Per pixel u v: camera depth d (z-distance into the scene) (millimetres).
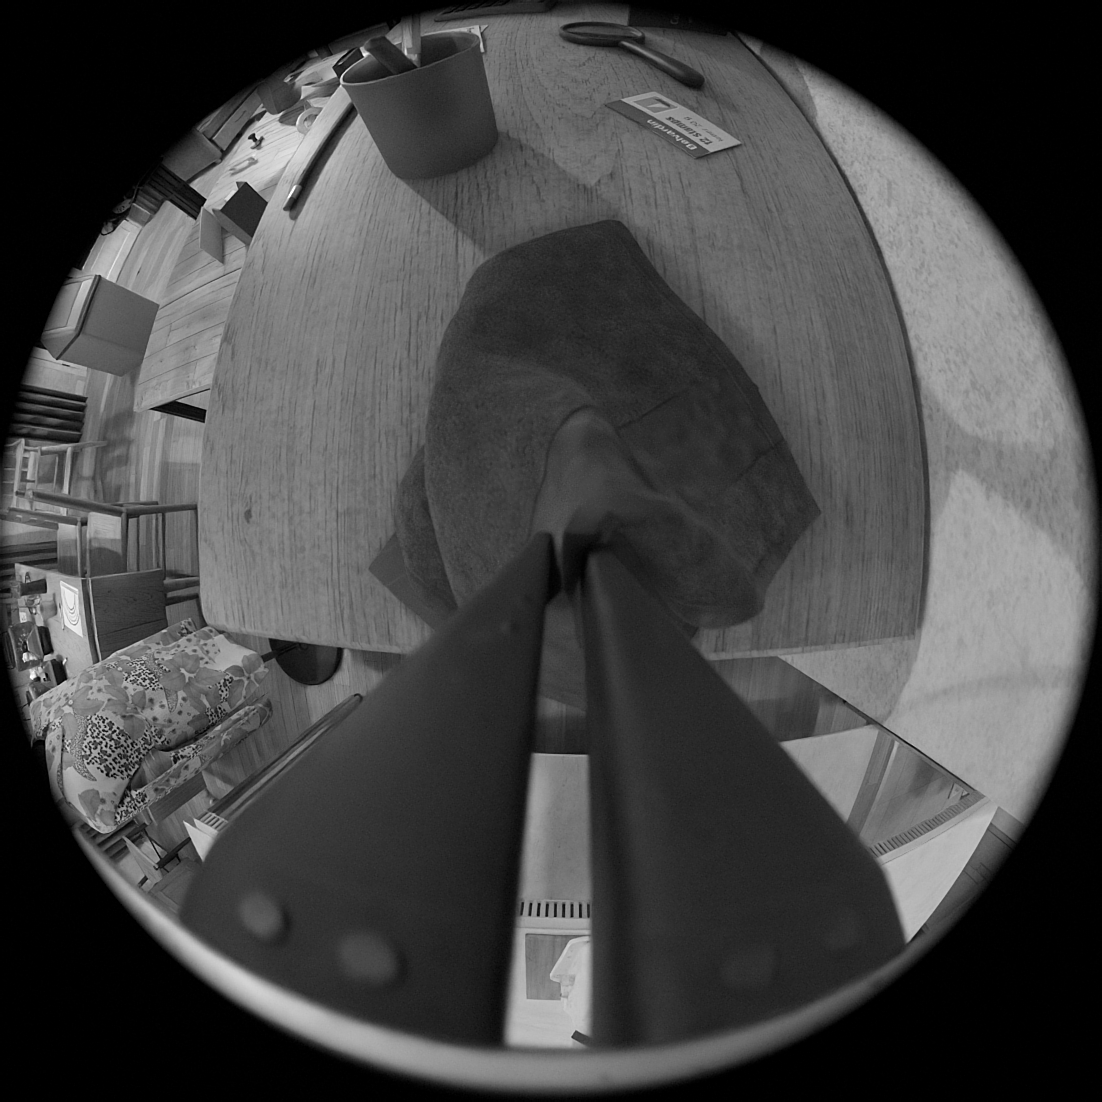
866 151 135
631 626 66
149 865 1106
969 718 138
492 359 145
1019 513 113
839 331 182
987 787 103
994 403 122
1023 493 109
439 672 52
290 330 194
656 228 183
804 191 174
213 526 202
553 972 450
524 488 122
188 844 1555
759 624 193
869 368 182
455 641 59
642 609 72
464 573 139
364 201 187
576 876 1175
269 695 1425
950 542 175
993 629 132
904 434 183
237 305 194
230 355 196
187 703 627
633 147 179
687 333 174
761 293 183
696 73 151
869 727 1107
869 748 1111
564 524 95
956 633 165
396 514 169
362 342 193
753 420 177
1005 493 124
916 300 167
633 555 179
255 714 791
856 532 188
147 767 455
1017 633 111
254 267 192
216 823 510
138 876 1129
